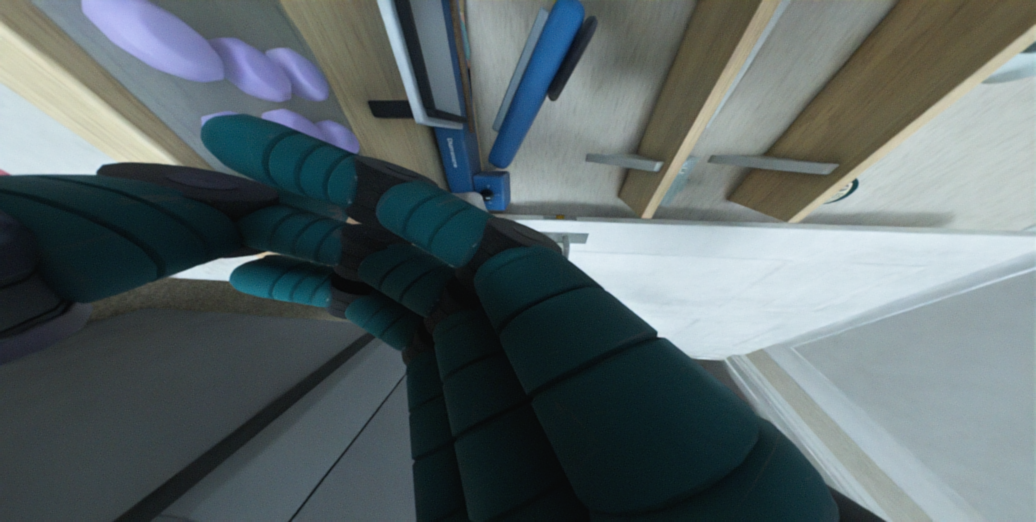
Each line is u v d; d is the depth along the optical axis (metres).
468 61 0.327
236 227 0.067
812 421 0.838
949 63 0.252
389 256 0.079
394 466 0.269
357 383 0.315
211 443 0.224
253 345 0.372
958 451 0.632
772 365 1.038
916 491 0.668
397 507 0.244
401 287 0.076
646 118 0.422
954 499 0.627
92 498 0.182
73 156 0.095
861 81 0.322
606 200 0.572
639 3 0.313
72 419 0.244
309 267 0.096
